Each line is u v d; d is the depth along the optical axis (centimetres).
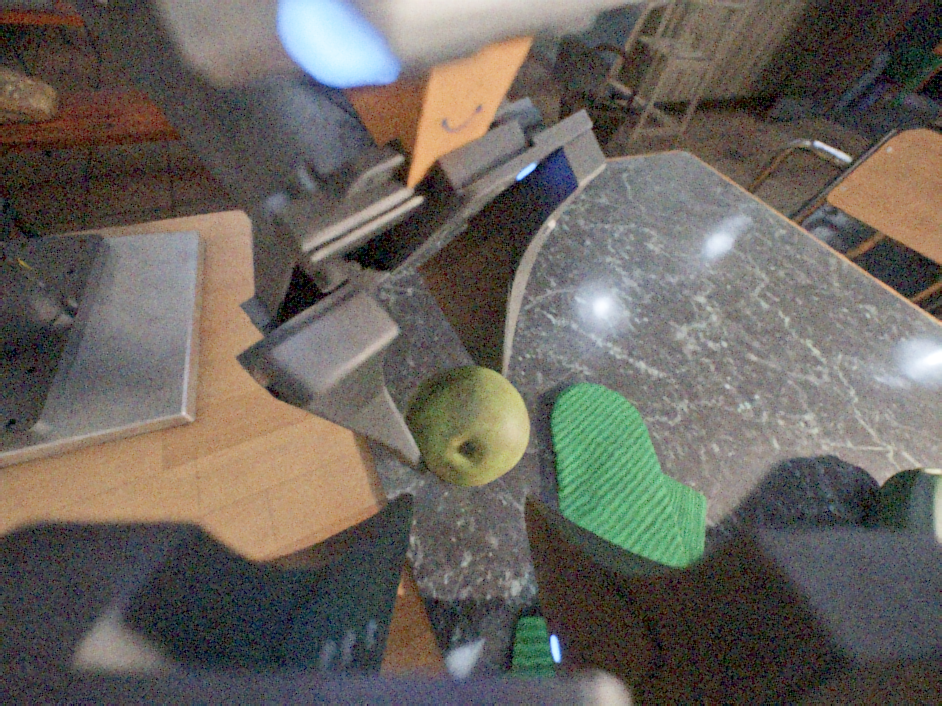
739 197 57.3
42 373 22.8
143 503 21.6
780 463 29.4
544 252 41.5
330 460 24.7
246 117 7.5
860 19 263.0
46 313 23.8
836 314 42.6
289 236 5.8
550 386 30.6
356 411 8.8
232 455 24.0
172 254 31.5
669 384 32.6
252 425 25.3
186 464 23.2
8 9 123.7
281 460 24.2
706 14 200.3
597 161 9.7
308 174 6.0
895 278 135.7
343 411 8.1
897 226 76.3
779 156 100.9
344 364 5.3
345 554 7.2
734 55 278.6
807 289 44.8
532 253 12.6
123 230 34.4
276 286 8.8
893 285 132.5
